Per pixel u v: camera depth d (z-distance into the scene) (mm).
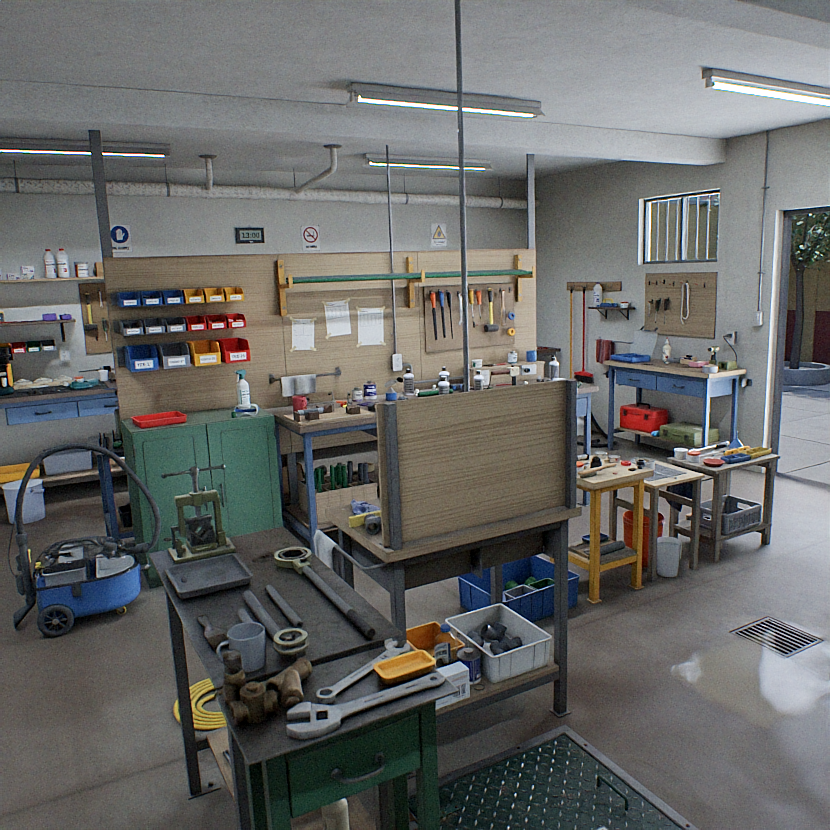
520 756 2565
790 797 2302
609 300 7192
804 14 2379
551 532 2687
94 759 2614
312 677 1568
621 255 6972
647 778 2423
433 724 1521
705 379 5746
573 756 2553
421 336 5150
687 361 6276
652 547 3901
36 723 2841
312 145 5499
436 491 2353
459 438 2365
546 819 2260
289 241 6921
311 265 4676
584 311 7456
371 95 3751
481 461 2422
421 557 2364
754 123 5154
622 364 6495
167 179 6305
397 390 5123
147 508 3959
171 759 2606
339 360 4873
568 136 5028
